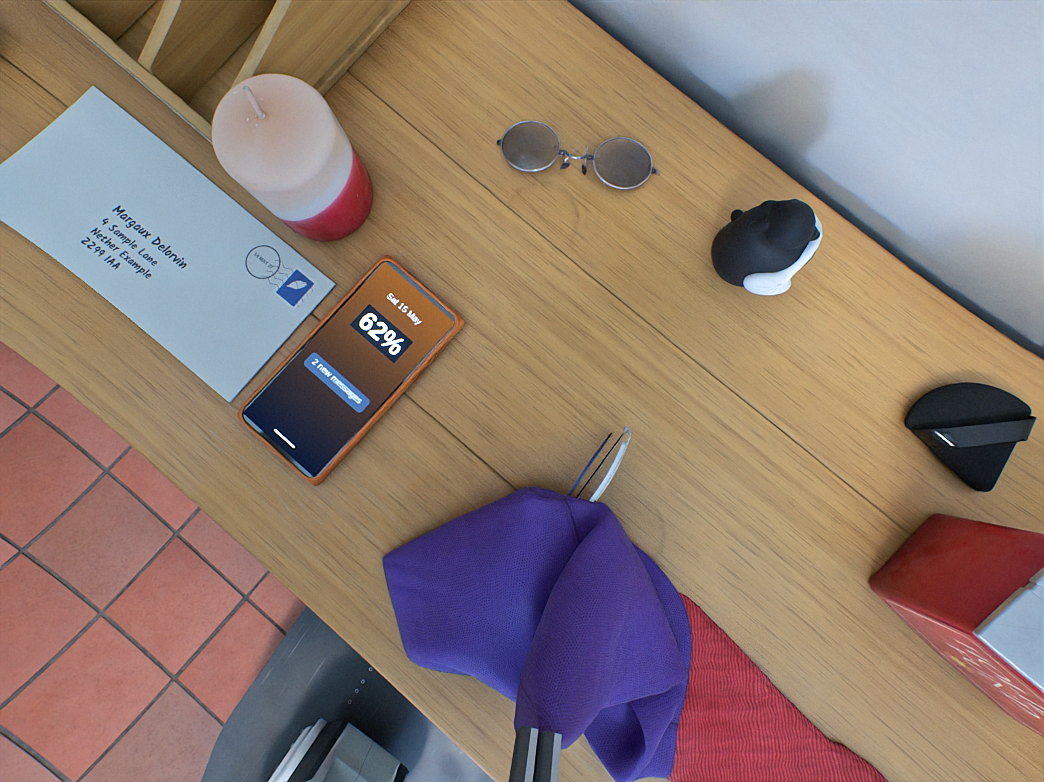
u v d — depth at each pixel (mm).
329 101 405
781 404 382
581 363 385
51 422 1184
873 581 363
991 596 294
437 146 403
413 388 383
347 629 367
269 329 386
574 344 386
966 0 276
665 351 386
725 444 379
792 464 377
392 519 374
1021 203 331
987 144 316
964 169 334
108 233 393
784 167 428
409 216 396
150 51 358
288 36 352
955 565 324
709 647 362
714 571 370
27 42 408
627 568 317
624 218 396
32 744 1122
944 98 310
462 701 362
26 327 388
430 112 404
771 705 358
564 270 392
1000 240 357
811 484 376
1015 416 366
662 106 404
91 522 1161
